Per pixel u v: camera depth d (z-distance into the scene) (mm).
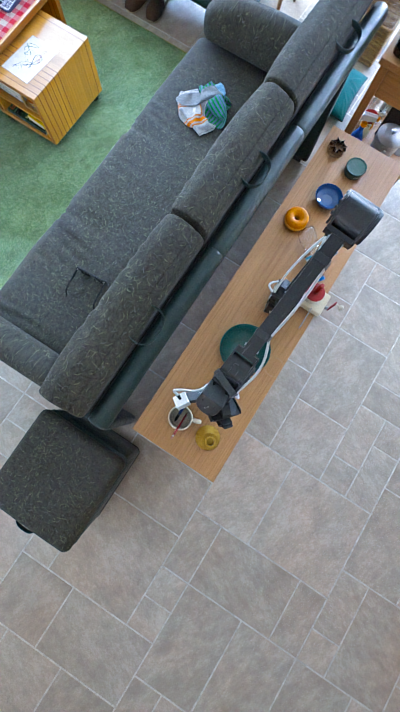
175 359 1745
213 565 1593
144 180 1460
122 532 1604
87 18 2052
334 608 1579
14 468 1218
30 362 1101
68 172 1884
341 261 1190
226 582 1583
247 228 1875
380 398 1745
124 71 1997
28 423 1671
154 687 1505
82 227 1419
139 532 1606
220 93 1506
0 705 1477
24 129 1918
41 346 1169
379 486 1674
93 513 1225
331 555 1616
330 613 1575
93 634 1532
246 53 1490
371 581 1603
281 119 966
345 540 1628
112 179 1457
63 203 1853
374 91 1364
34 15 1637
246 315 1148
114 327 838
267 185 1033
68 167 1892
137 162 1473
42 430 1242
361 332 1798
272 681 1523
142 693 1500
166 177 1467
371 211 583
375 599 1590
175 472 1655
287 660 1538
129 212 1434
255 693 1513
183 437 1076
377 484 1675
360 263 1862
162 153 1485
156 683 1508
